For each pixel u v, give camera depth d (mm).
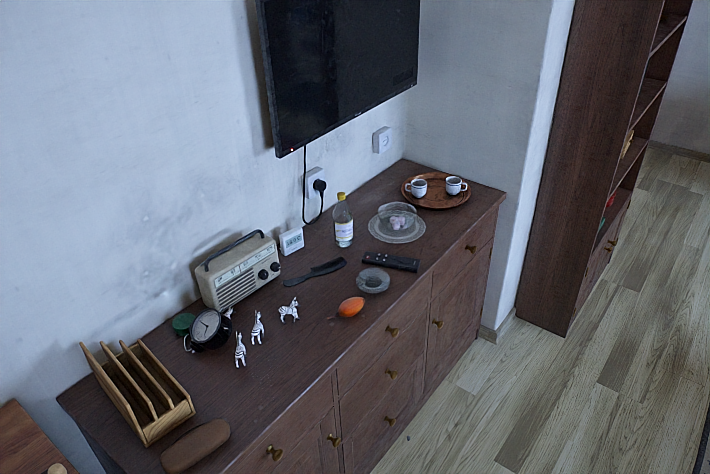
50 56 980
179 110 1254
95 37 1035
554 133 1951
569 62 1791
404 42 1771
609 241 2430
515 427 2034
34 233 1075
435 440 2001
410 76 1877
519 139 1839
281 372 1293
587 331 2431
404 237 1733
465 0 1712
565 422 2043
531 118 1773
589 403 2110
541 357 2315
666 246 2934
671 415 2047
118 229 1234
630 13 1600
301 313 1460
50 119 1021
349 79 1603
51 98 1009
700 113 3610
